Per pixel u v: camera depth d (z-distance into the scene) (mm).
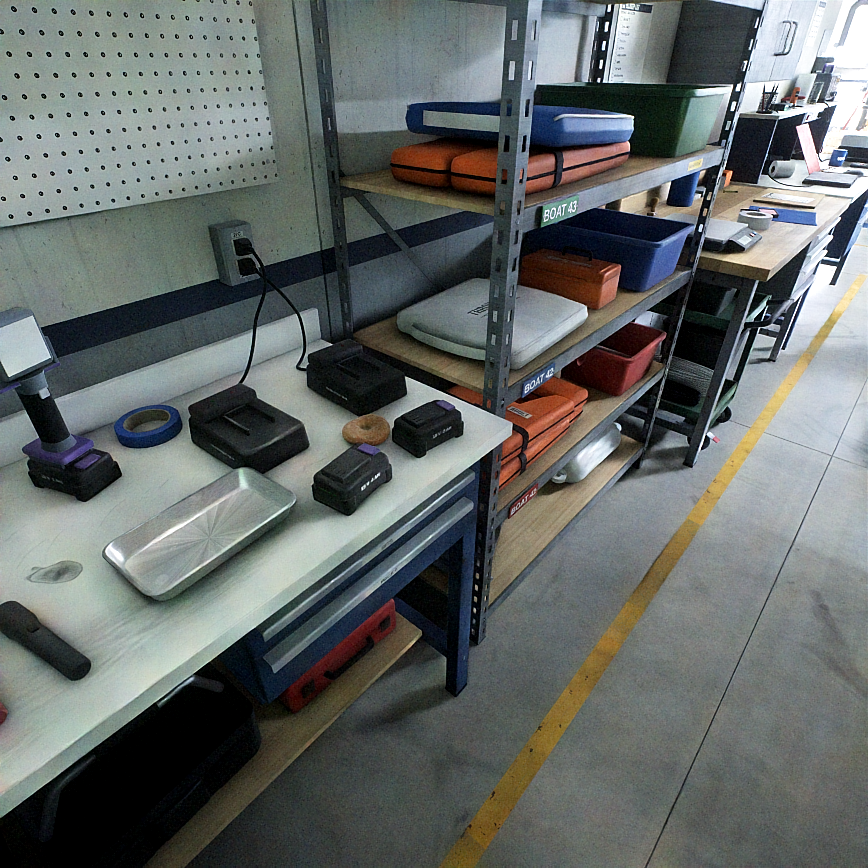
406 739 1449
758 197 2757
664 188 2685
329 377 1103
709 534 2079
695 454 2375
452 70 1422
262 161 1101
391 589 1004
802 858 1237
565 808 1317
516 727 1476
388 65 1270
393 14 1230
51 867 969
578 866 1223
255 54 1013
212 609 704
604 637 1706
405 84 1326
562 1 1593
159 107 928
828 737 1458
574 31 1746
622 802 1329
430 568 1778
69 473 852
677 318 2046
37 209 855
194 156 1000
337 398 1102
